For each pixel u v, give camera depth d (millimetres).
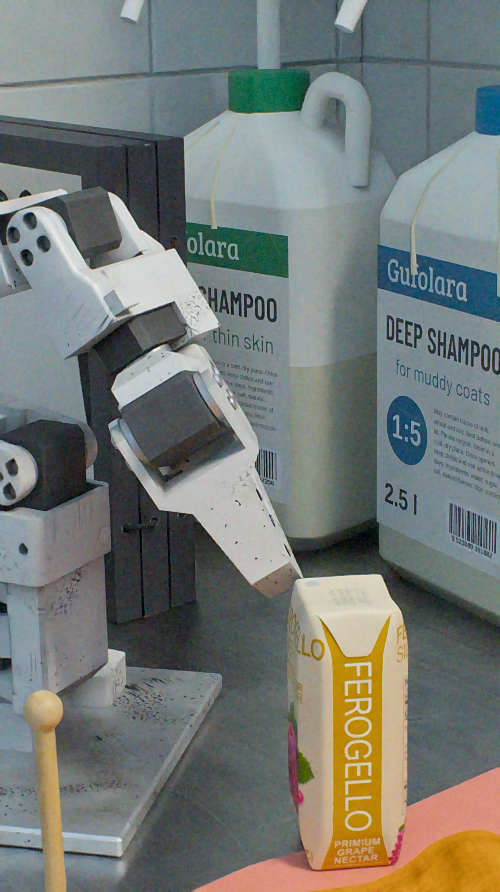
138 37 1094
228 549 664
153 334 670
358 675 641
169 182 871
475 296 857
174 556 923
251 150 971
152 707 792
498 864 625
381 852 664
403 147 1192
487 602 888
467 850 637
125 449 651
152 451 648
